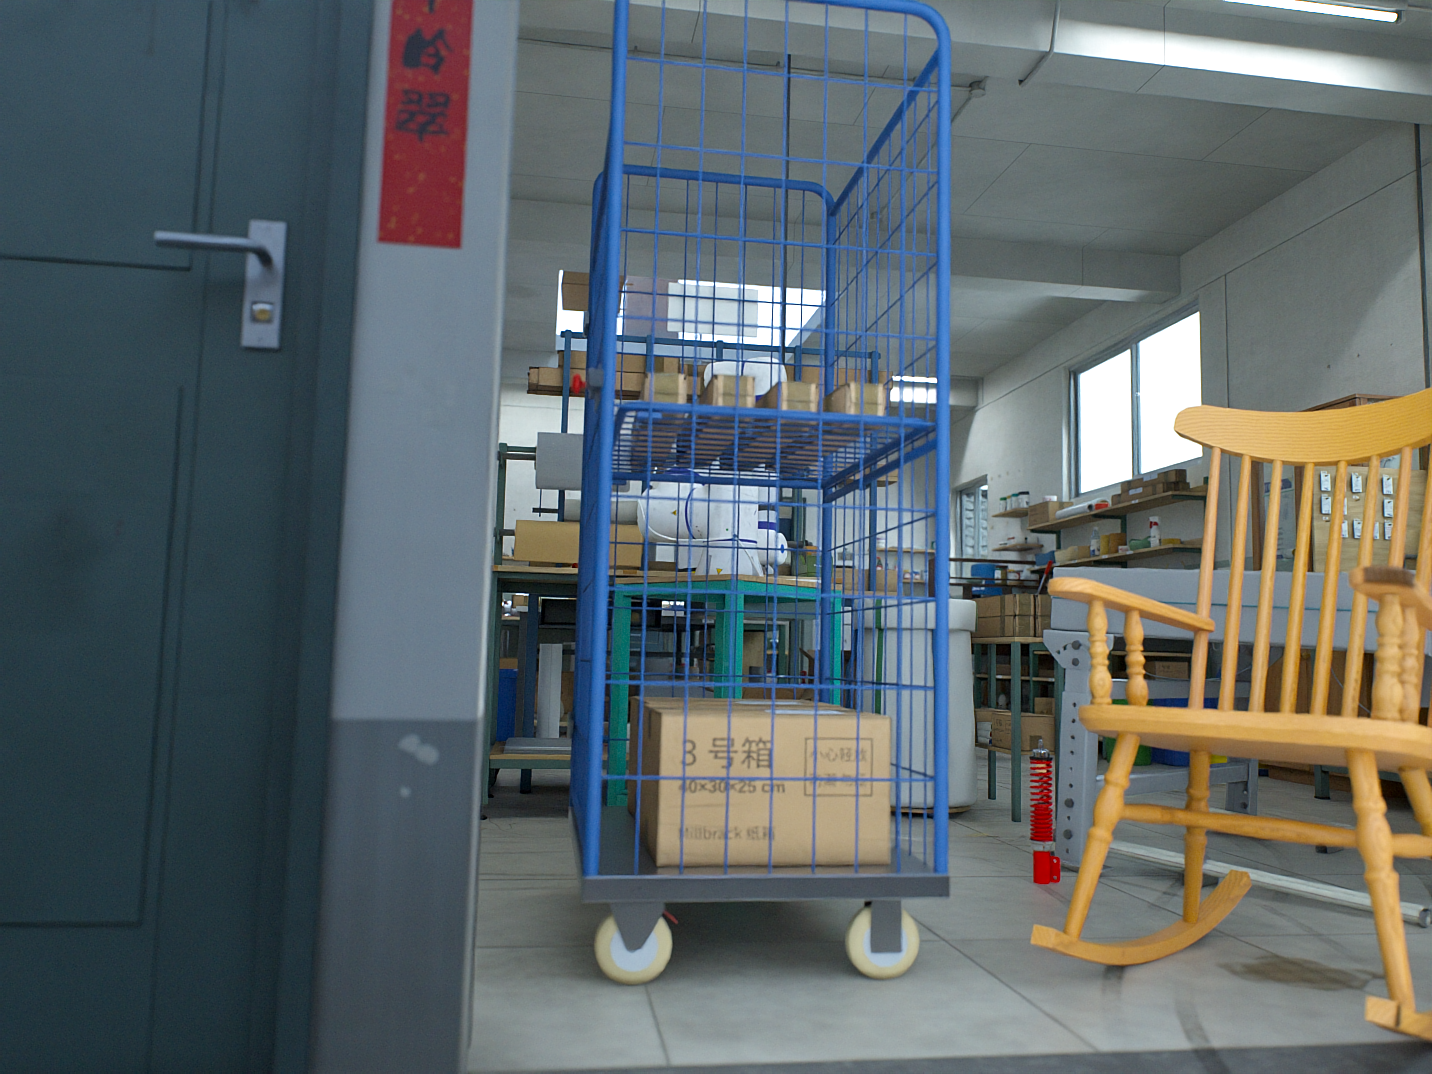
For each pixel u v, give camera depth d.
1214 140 5.442
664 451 2.304
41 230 1.377
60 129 1.392
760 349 4.470
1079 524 7.997
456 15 1.389
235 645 1.367
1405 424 2.121
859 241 6.669
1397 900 1.548
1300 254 5.864
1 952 1.293
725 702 2.303
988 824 3.663
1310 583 2.526
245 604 1.374
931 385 10.133
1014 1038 1.587
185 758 1.345
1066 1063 1.492
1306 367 5.780
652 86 5.060
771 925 2.215
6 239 1.369
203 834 1.340
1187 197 6.111
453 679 1.309
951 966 1.952
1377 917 1.549
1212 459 2.319
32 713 1.321
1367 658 4.780
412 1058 1.261
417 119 1.368
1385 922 1.538
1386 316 5.240
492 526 1.563
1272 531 2.214
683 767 1.779
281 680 1.353
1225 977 1.925
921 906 2.420
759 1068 1.446
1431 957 2.097
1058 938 1.799
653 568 4.314
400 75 1.370
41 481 1.348
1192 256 6.857
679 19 4.098
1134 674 1.998
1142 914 2.397
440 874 1.285
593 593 1.781
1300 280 5.855
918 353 9.359
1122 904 2.492
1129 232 6.626
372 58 1.367
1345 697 1.996
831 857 1.868
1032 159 5.697
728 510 3.152
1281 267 6.013
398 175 1.357
